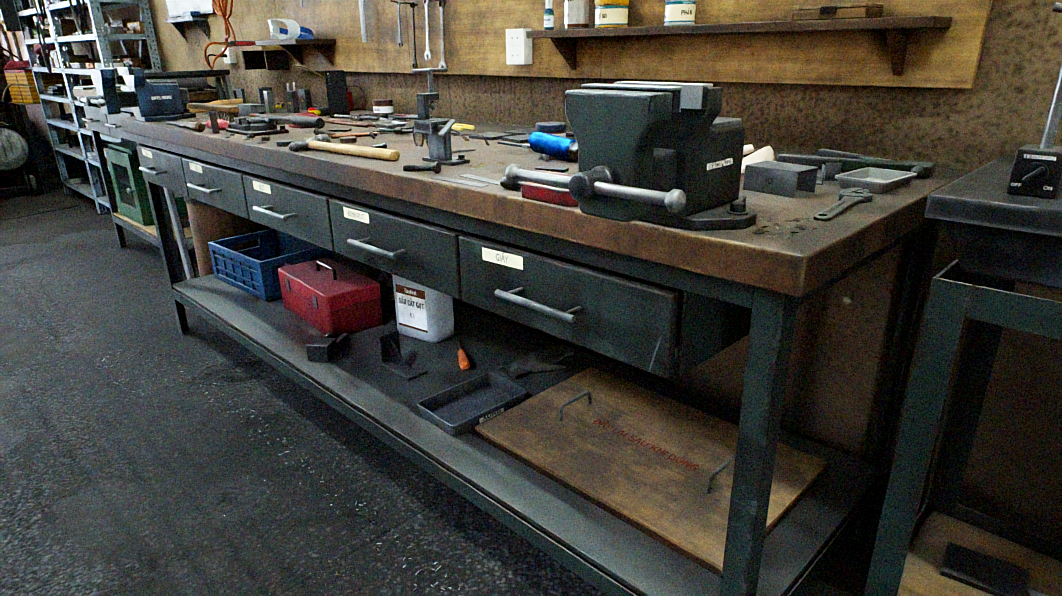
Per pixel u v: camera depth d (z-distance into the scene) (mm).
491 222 1138
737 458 903
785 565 1174
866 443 1496
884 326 1400
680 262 848
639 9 1572
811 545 1220
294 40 2420
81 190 4971
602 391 1719
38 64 4969
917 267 1283
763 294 810
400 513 1643
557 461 1433
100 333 2726
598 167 750
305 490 1735
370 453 1889
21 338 2691
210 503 1691
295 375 1954
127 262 3641
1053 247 773
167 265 2594
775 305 803
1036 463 1267
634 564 1182
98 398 2214
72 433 2012
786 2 1333
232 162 1863
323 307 2095
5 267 3590
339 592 1408
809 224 857
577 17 1617
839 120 1354
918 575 1140
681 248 841
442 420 1573
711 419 1583
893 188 1039
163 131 2114
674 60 1543
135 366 2435
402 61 2270
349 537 1566
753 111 1477
